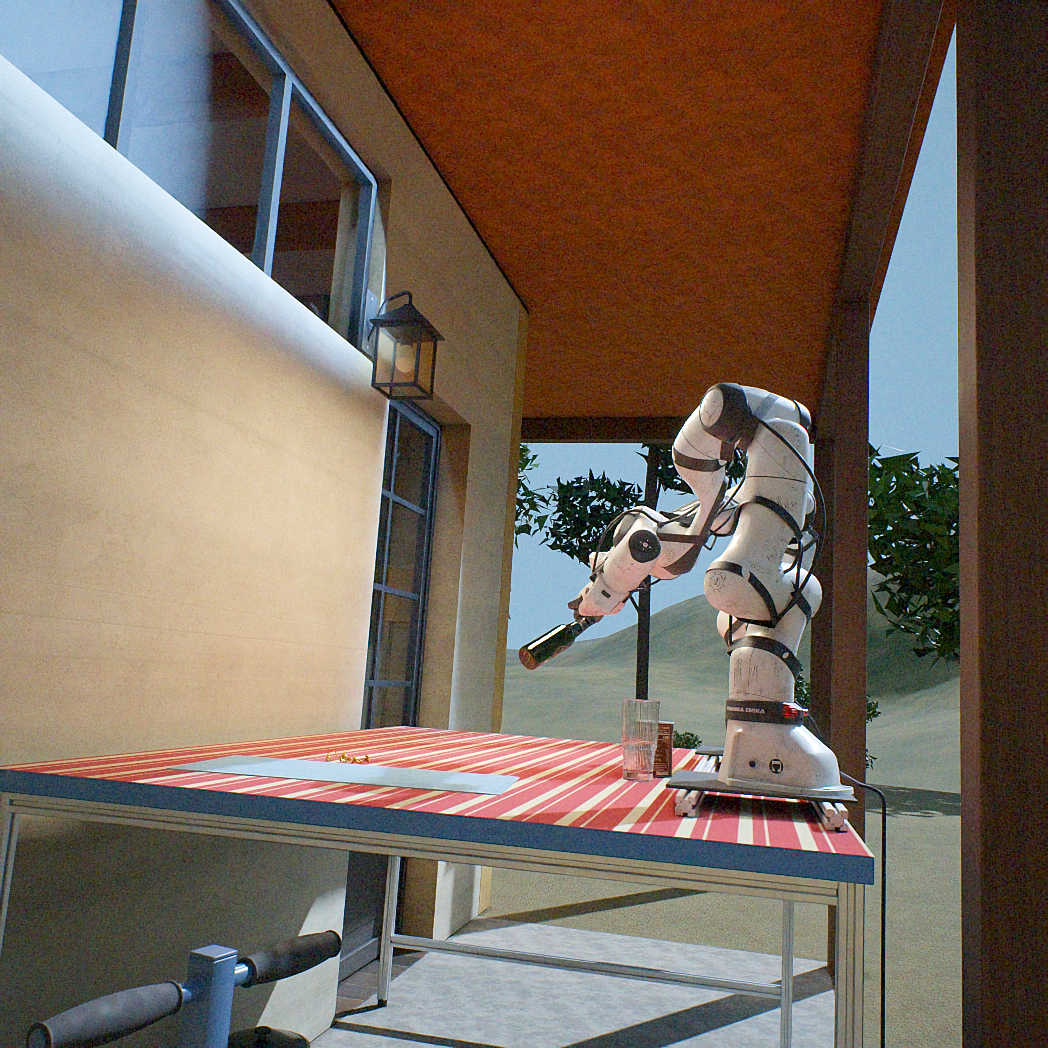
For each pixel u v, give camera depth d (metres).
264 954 0.932
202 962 0.866
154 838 2.038
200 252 2.150
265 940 2.501
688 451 1.904
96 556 1.843
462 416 3.963
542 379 6.088
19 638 1.659
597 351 5.505
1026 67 1.285
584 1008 3.197
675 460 1.936
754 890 1.226
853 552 4.015
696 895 5.064
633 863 1.265
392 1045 2.777
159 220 2.006
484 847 1.312
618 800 1.594
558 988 3.386
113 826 1.909
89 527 1.822
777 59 2.867
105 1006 0.766
